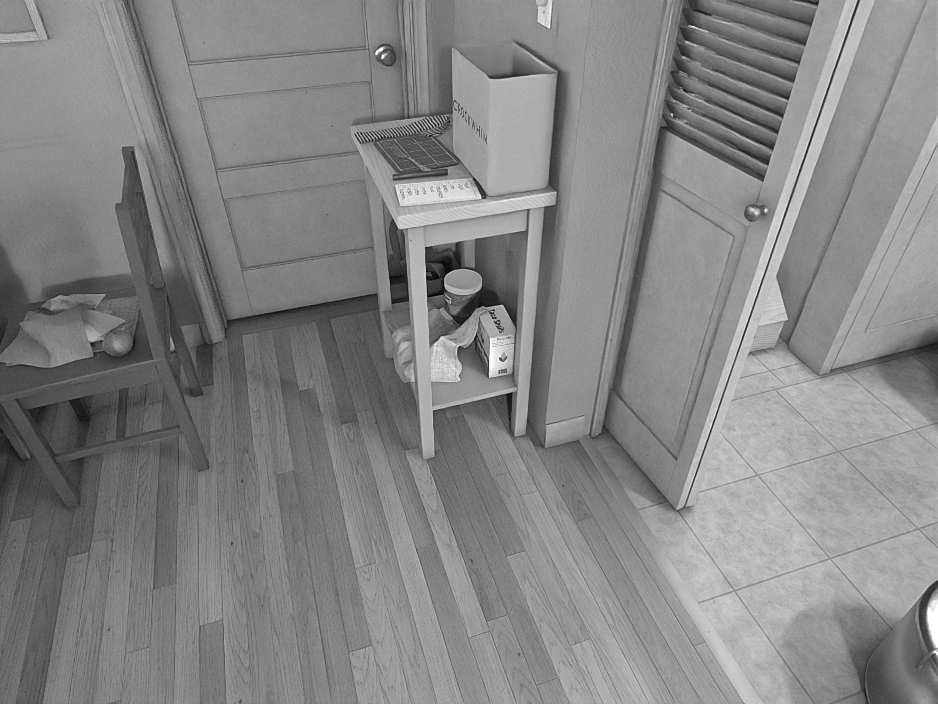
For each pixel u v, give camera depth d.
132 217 1.500
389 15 2.096
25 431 1.693
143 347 1.749
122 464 2.024
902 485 1.945
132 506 1.899
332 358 2.419
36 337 1.701
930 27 1.709
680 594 1.673
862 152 1.994
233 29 1.992
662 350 1.726
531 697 1.480
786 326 2.453
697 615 1.628
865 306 2.166
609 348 1.870
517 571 1.729
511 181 1.528
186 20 1.940
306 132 2.249
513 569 1.733
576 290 1.713
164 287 1.977
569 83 1.419
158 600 1.669
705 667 1.530
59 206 2.033
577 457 2.037
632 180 1.554
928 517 1.856
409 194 1.535
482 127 1.478
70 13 1.747
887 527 1.830
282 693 1.489
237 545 1.795
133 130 1.968
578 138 1.439
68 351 1.694
